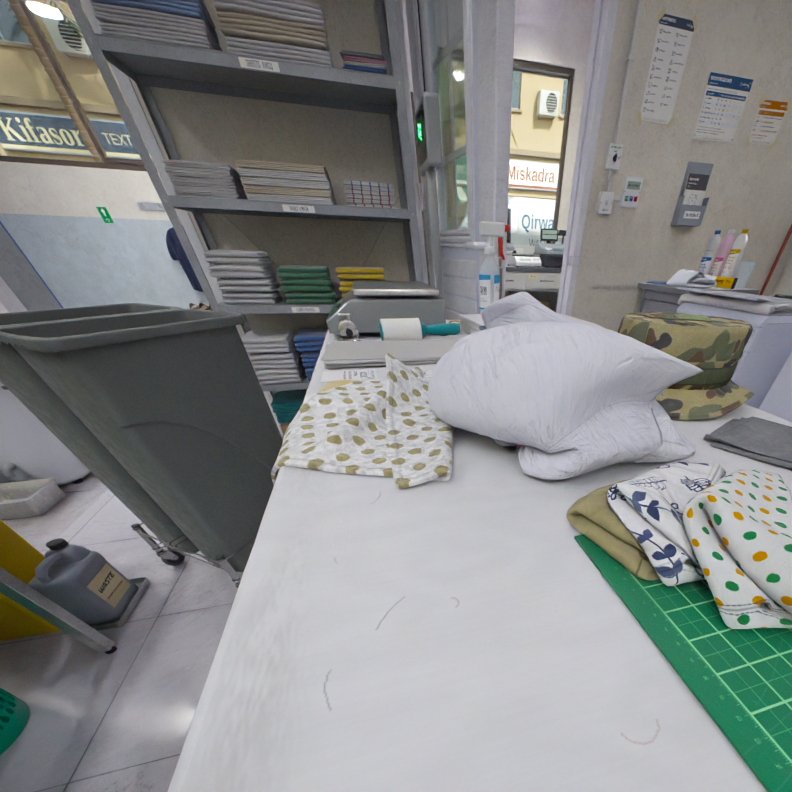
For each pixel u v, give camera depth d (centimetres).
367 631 21.6
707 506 23.2
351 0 132.0
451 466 36.3
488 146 111.9
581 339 29.6
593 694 18.9
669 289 204.5
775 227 229.2
